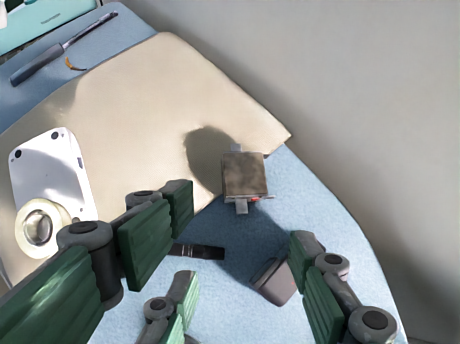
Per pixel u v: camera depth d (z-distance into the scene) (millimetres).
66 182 195
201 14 329
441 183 195
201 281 224
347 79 222
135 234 56
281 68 287
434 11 115
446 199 199
